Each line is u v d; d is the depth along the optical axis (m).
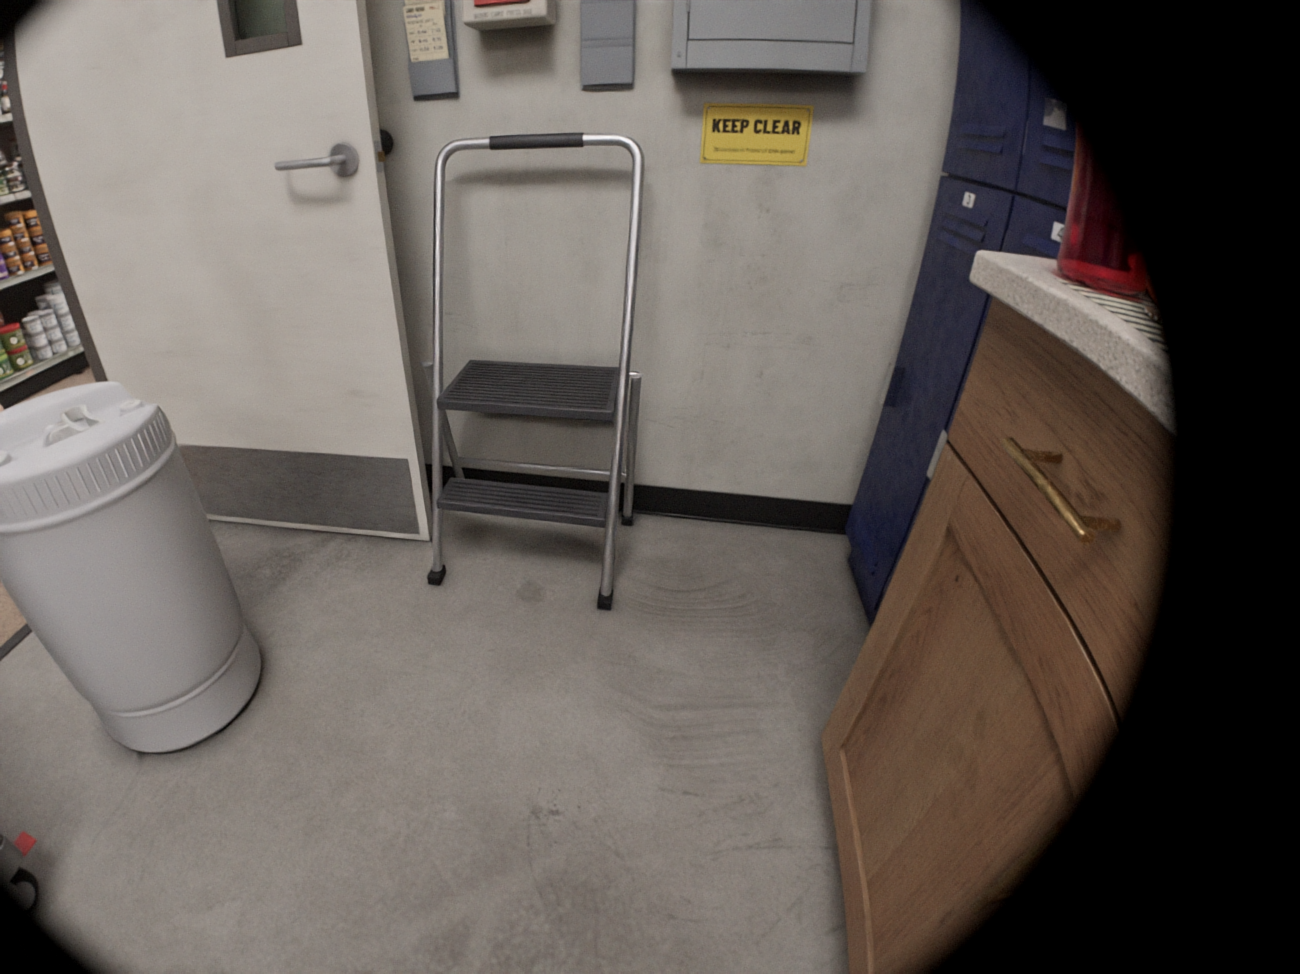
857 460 1.440
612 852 0.888
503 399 1.297
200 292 1.323
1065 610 0.399
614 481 1.290
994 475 0.521
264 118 1.087
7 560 0.777
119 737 1.031
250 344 1.373
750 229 1.227
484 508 1.347
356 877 0.865
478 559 1.535
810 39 0.943
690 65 1.017
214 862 0.879
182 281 1.316
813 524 1.563
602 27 1.076
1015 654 0.462
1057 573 0.410
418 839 0.919
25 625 1.352
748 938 0.757
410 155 1.319
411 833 0.928
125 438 0.812
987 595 0.511
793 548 1.515
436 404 1.353
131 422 0.836
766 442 1.478
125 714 0.978
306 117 1.074
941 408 0.956
